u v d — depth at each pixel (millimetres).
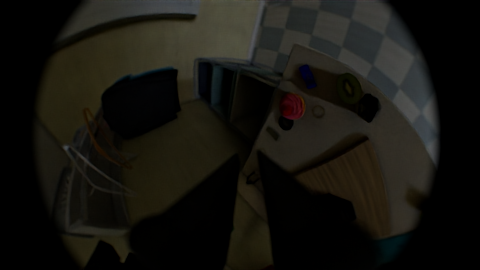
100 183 226
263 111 937
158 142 644
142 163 504
